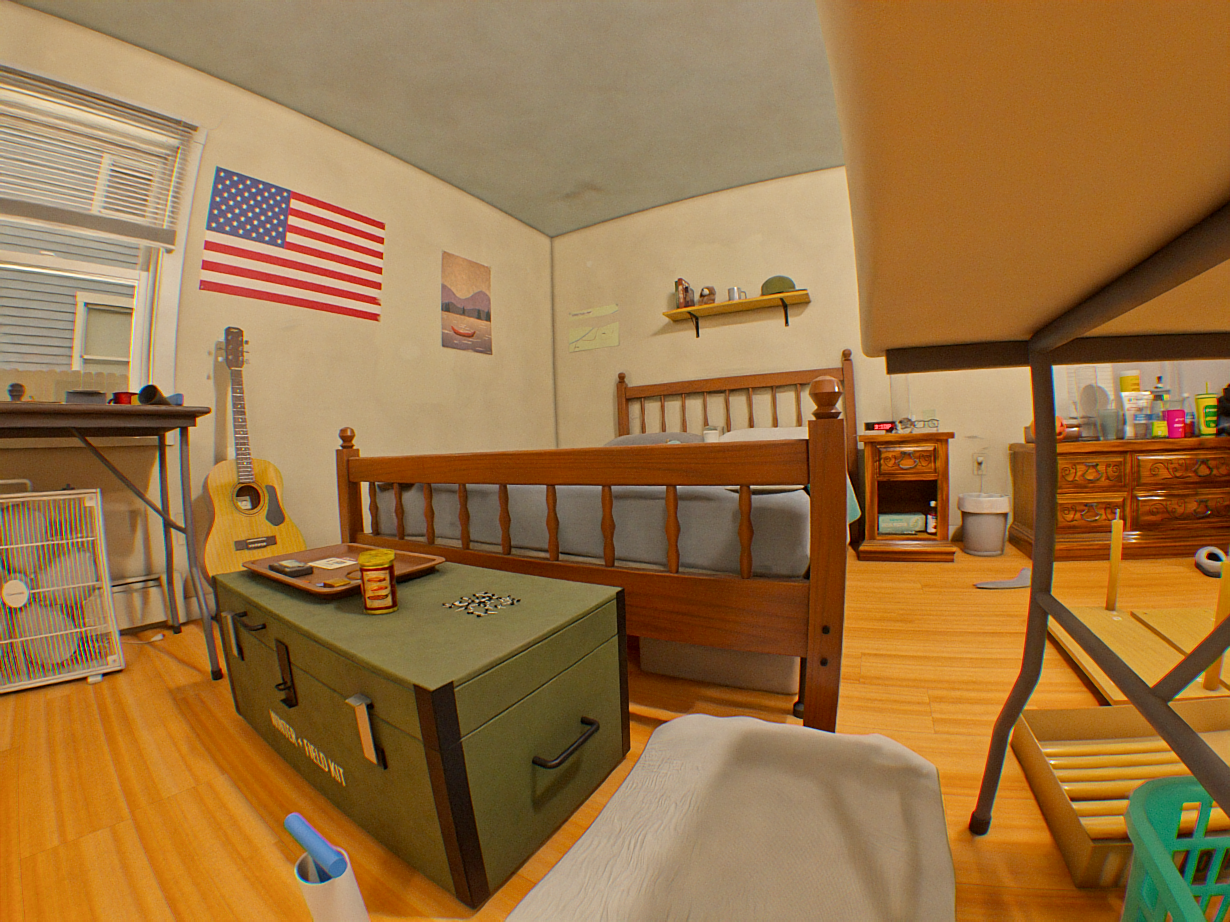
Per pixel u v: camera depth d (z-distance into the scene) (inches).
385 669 18.99
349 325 81.64
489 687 20.15
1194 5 2.00
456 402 106.01
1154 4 2.22
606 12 56.16
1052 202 6.51
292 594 29.12
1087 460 61.77
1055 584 54.49
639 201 118.38
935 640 45.33
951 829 19.88
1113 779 17.99
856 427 96.98
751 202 109.18
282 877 17.77
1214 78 2.66
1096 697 27.53
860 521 99.60
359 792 21.59
